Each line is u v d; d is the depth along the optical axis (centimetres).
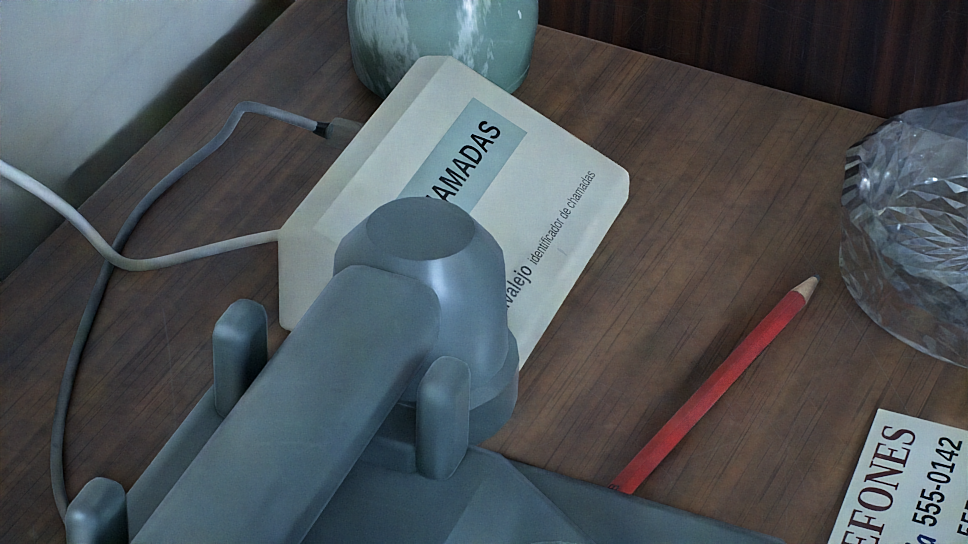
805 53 104.1
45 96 87.4
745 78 106.0
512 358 66.5
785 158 90.7
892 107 103.7
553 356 81.2
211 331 81.6
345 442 58.5
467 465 61.6
